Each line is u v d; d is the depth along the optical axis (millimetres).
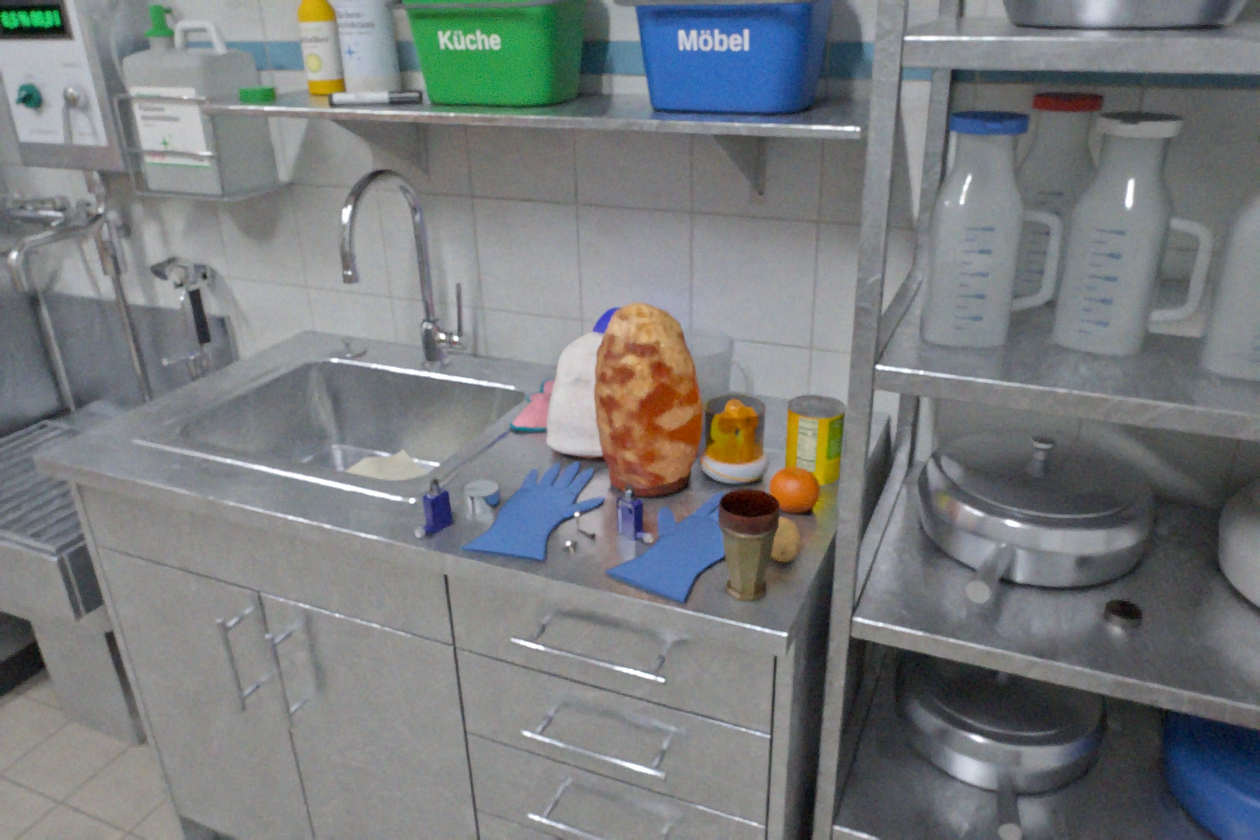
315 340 1859
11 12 1703
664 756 1195
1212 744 1261
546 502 1250
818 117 1168
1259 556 1109
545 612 1178
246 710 1533
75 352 2222
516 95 1315
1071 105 1089
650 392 1186
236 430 1612
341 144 1706
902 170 1343
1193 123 1182
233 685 1440
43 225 2031
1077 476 1211
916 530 1311
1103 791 1322
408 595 1267
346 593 1316
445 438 1711
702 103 1217
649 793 1233
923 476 1294
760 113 1196
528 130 1549
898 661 1585
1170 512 1339
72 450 1434
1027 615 1132
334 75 1540
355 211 1449
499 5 1235
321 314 1885
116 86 1715
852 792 1332
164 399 1606
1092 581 1169
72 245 2099
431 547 1166
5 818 1956
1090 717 1327
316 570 1322
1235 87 1150
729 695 1113
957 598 1166
